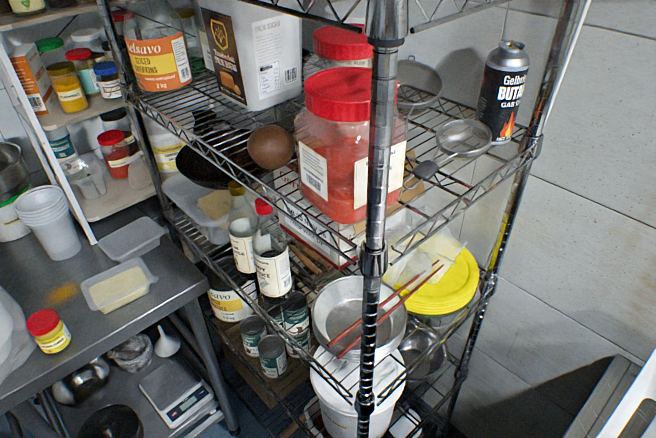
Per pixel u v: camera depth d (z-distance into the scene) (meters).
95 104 1.134
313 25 1.184
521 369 1.177
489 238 1.059
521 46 0.686
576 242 0.891
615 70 0.700
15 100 1.182
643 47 0.657
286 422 1.698
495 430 1.391
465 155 0.704
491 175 0.698
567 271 0.937
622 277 0.848
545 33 0.756
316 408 1.395
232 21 0.782
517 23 0.784
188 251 2.180
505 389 1.264
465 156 0.705
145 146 1.139
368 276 0.592
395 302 0.914
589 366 1.002
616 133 0.742
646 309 0.839
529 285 1.031
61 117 1.080
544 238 0.944
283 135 0.702
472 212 1.063
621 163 0.757
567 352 1.033
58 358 0.941
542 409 1.184
